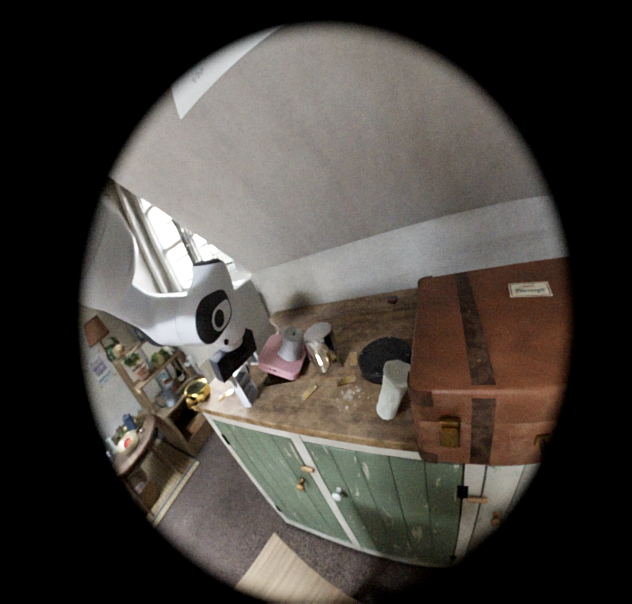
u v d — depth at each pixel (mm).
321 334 603
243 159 580
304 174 621
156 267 1551
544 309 314
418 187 629
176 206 741
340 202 708
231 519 1222
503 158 499
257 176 632
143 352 2421
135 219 1419
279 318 1123
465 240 727
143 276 1518
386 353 577
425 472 459
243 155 569
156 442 2053
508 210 632
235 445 825
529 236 635
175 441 1808
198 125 487
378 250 864
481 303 393
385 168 585
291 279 1092
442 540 590
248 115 473
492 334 324
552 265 390
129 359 1553
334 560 912
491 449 293
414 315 720
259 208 750
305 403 582
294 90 425
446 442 307
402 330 681
